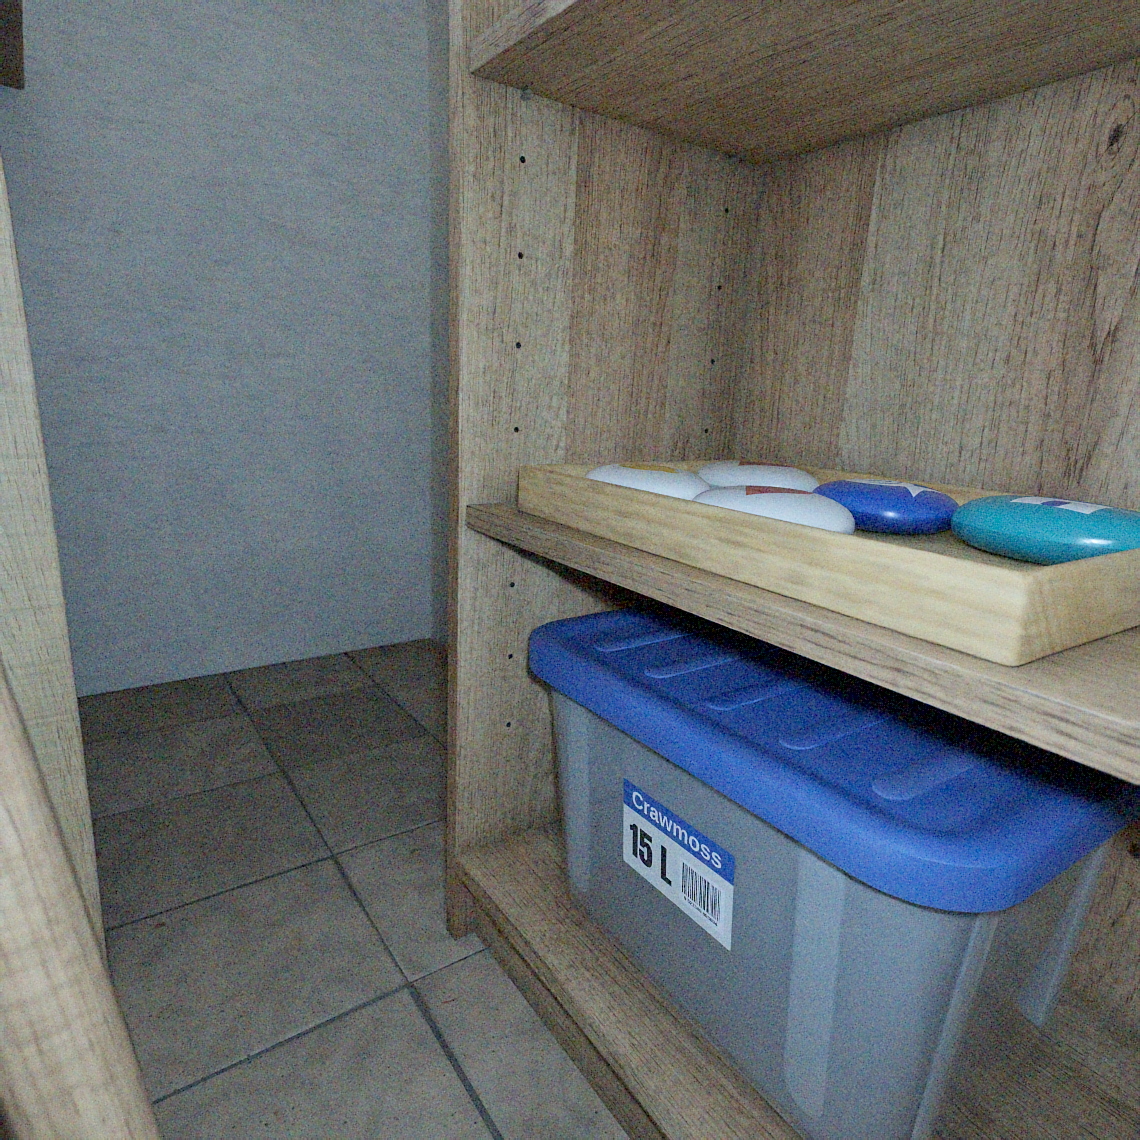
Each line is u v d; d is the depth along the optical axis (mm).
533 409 588
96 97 979
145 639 1154
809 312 644
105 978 223
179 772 926
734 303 688
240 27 1051
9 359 476
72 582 1082
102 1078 219
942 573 285
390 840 807
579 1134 504
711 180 640
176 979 615
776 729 427
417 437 1335
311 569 1278
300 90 1109
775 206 662
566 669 505
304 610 1287
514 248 548
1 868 196
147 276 1051
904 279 572
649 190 605
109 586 1110
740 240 674
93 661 1120
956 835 324
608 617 607
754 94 513
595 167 572
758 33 428
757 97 517
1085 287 477
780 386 677
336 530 1287
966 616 279
